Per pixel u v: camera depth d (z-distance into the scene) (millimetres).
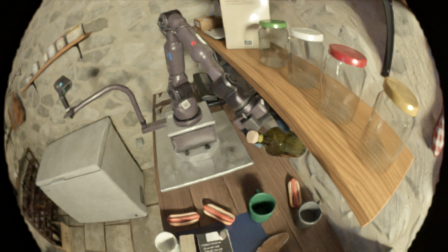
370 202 155
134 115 1495
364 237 321
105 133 1169
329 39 354
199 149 835
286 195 673
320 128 271
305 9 381
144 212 1417
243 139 938
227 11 514
